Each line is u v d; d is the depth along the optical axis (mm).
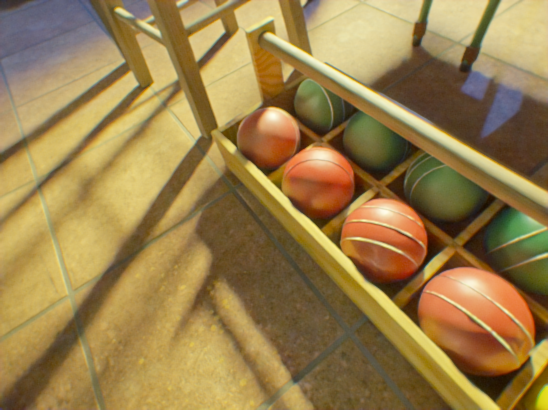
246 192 569
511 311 300
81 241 558
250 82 750
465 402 309
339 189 430
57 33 1039
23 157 709
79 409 409
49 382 433
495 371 305
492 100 612
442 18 790
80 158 682
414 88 661
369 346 403
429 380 361
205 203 567
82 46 968
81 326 472
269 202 492
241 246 509
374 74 704
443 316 319
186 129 689
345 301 439
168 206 575
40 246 564
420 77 678
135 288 493
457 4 815
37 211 612
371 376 385
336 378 389
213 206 561
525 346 298
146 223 560
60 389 426
